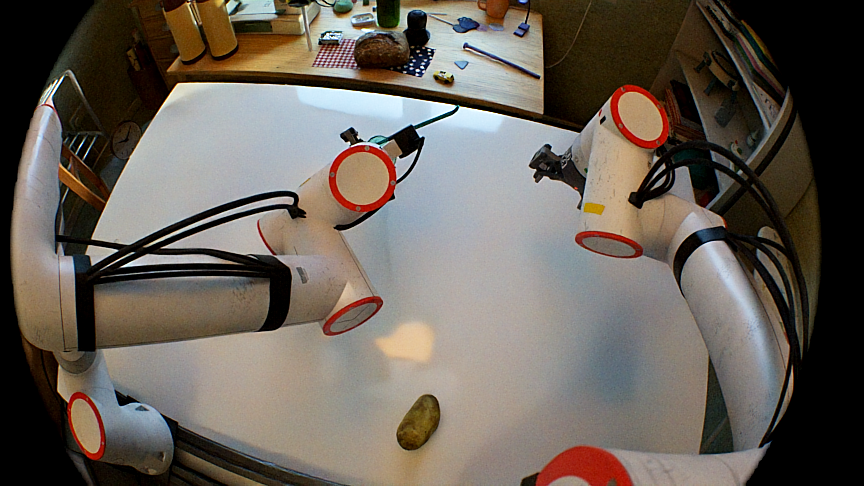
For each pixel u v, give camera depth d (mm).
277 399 683
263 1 1232
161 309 273
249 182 881
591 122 457
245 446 638
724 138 1078
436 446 659
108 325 232
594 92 1761
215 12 1003
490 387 708
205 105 994
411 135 661
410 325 755
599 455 100
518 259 820
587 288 796
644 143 385
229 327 338
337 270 452
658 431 660
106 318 230
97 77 1575
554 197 888
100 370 479
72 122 1457
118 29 1567
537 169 653
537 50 1230
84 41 1259
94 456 365
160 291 275
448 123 970
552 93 1849
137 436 488
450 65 1166
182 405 659
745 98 1137
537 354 736
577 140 505
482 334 751
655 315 772
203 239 816
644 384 707
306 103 991
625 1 1254
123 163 1339
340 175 474
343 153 468
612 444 655
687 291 324
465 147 939
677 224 373
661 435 656
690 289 316
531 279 802
